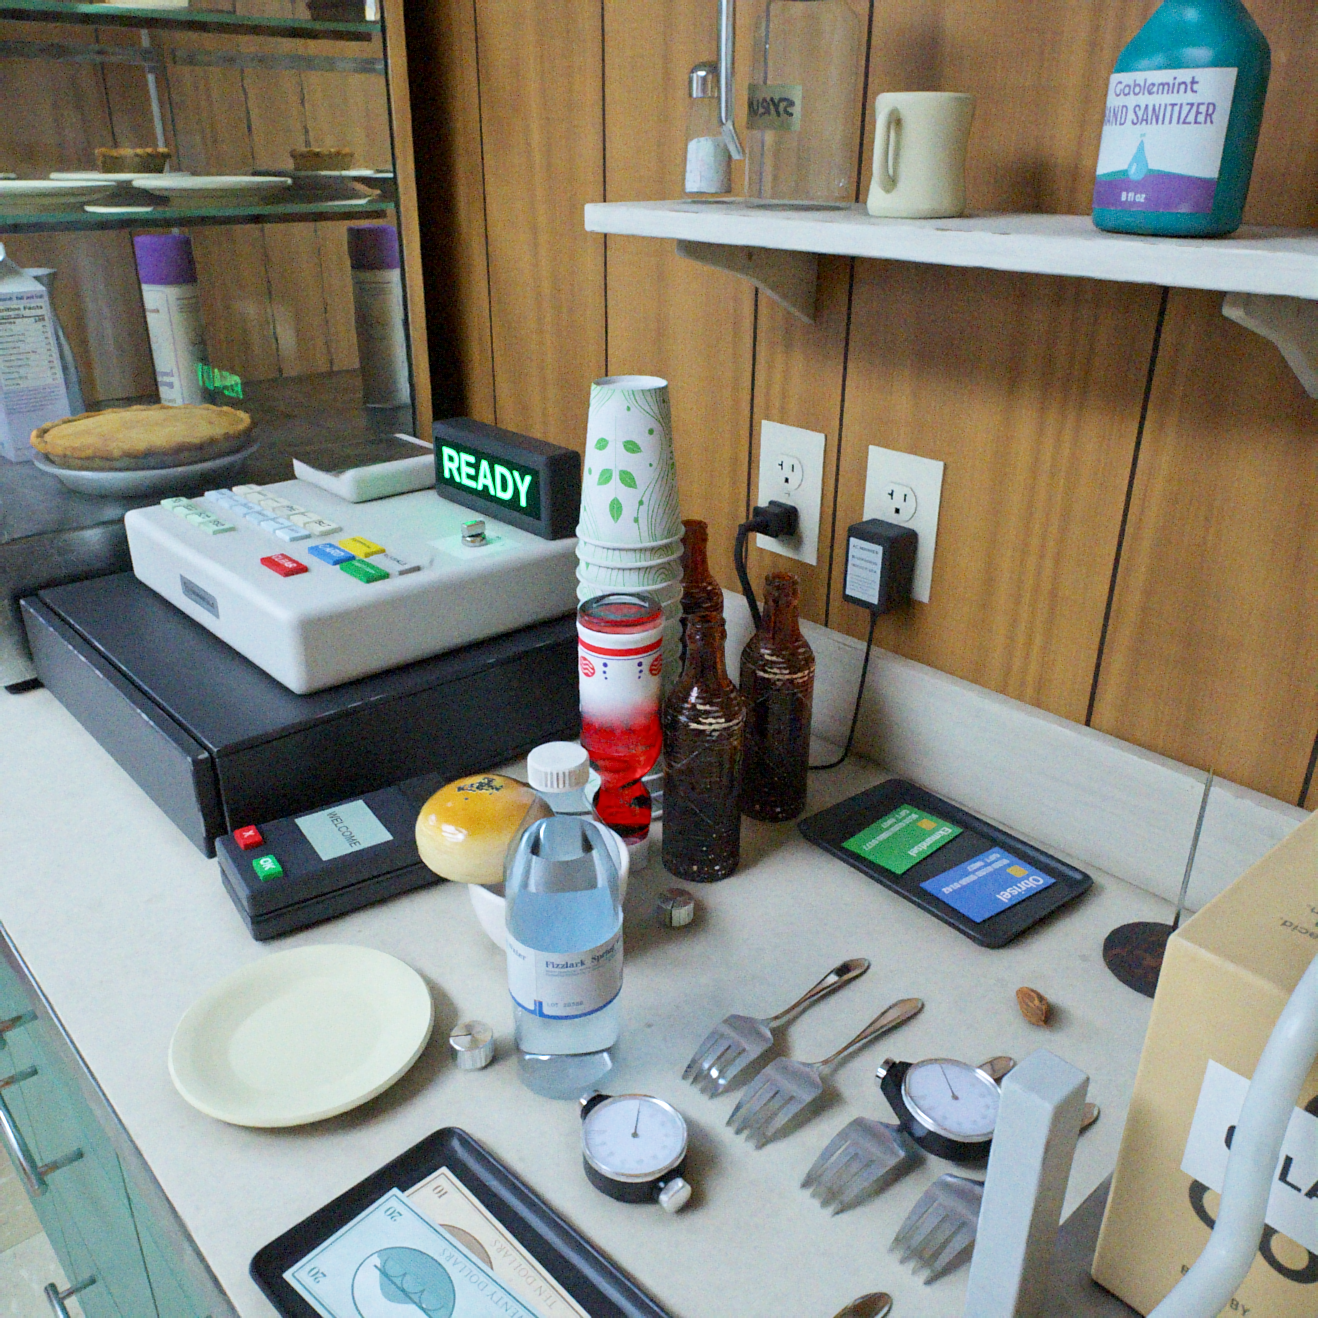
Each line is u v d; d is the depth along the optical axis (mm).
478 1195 591
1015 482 852
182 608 1025
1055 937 790
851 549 933
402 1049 665
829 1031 705
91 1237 1109
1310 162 655
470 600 952
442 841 718
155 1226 791
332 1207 577
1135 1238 429
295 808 867
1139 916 812
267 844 807
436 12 1216
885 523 934
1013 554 870
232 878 785
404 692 900
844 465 969
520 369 1277
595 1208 588
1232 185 565
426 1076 670
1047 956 771
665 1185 581
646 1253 564
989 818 928
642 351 1119
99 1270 1135
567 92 1099
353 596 885
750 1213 586
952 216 721
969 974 754
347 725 874
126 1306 1047
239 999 709
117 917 804
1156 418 761
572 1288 544
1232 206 570
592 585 841
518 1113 645
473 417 1374
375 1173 594
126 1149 637
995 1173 401
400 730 909
